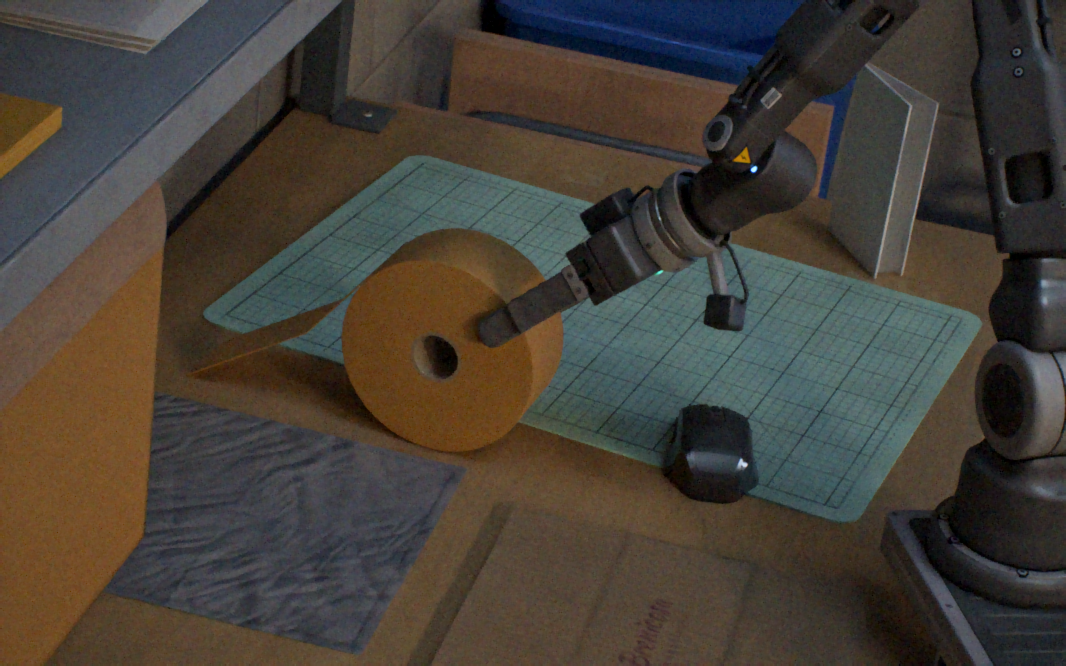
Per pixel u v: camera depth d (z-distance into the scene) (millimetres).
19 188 1252
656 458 2117
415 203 2504
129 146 1315
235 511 1965
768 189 1895
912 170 2449
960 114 3721
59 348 1427
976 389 1834
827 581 1984
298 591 1878
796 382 2269
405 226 2454
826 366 2304
